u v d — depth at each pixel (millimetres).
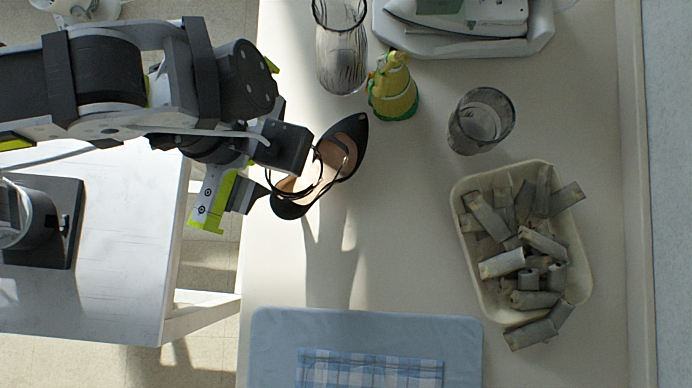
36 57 340
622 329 741
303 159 440
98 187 777
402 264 754
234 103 378
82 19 1531
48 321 750
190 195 1626
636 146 732
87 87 330
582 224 762
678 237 654
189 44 359
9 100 334
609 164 774
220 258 1599
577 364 734
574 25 805
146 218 771
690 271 628
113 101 353
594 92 790
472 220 729
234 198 513
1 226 631
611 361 735
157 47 382
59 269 746
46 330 748
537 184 744
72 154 382
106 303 754
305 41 801
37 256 748
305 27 804
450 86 791
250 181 514
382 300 747
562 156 776
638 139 729
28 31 1702
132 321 750
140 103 366
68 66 331
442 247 757
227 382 1548
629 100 755
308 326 716
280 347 712
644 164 723
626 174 757
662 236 688
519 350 737
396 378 703
